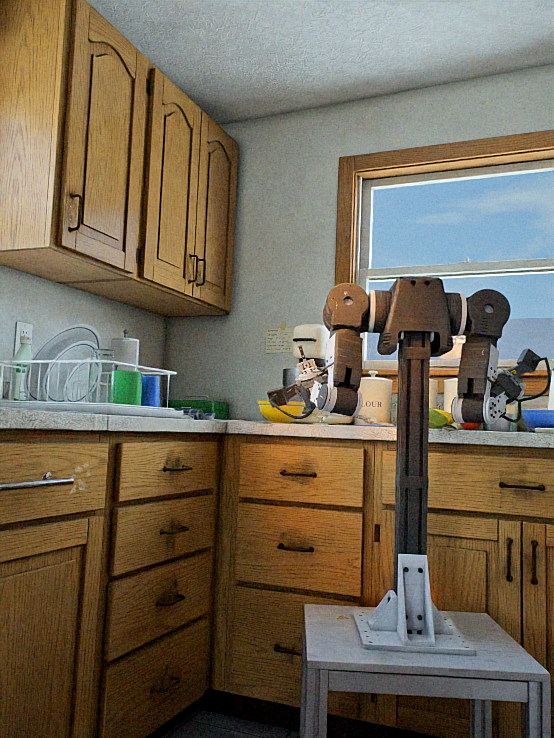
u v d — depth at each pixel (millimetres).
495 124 2517
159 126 2322
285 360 2743
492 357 1465
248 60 2465
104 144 2045
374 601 1912
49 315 2294
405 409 1472
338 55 2423
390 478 1910
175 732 1999
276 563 2015
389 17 2203
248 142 2913
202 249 2622
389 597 1477
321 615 1564
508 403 1624
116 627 1607
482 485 1814
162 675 1795
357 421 2346
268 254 2821
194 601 1951
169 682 1827
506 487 1760
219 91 2688
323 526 1971
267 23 2244
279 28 2270
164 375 2955
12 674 1308
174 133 2418
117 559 1609
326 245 2726
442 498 1850
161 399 2906
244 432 2088
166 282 2362
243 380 2806
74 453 1465
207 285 2660
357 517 1935
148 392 1868
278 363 2753
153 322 2883
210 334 2888
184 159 2482
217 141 2732
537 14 2182
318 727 1250
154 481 1756
